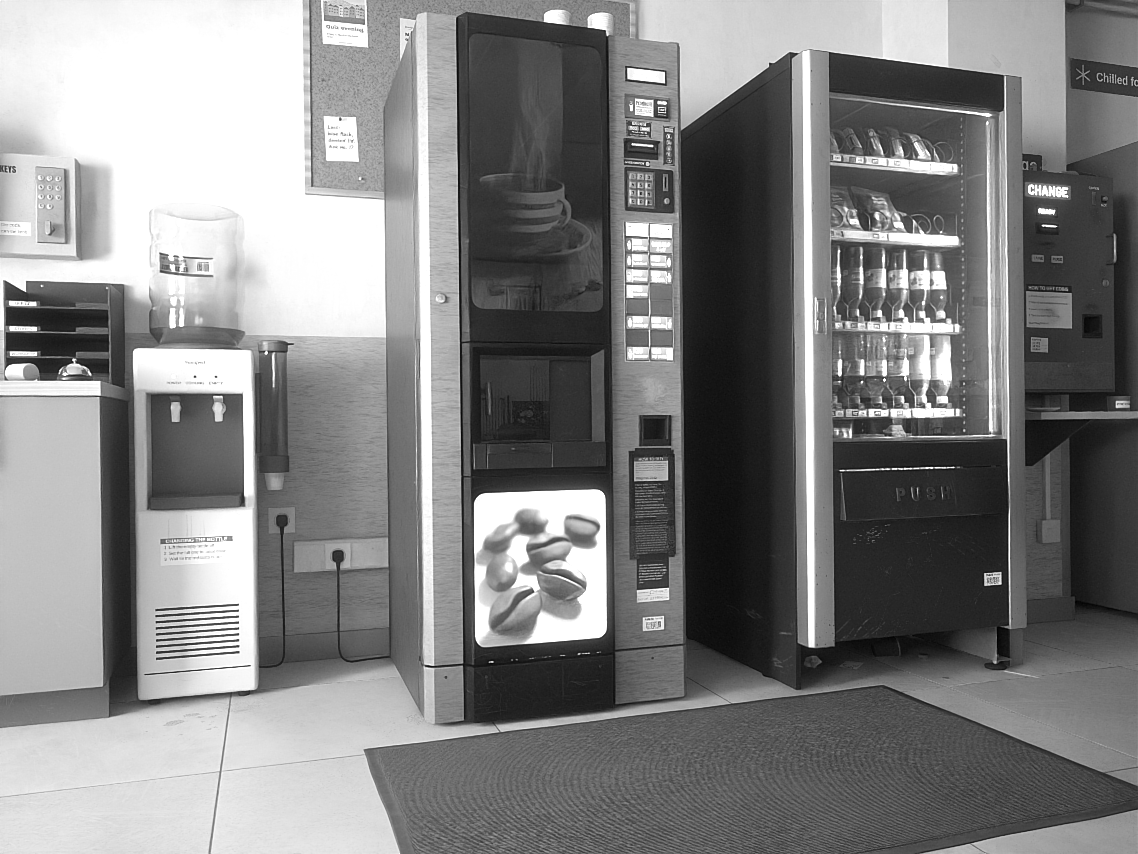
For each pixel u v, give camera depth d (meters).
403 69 2.609
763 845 1.671
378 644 3.140
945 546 2.710
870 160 2.867
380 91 3.139
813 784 1.952
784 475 2.691
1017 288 2.785
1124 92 4.165
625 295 2.516
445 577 2.365
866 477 2.623
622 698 2.514
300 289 3.074
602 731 2.307
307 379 3.081
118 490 2.690
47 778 2.053
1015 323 2.783
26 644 2.363
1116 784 1.934
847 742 2.207
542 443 2.410
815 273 2.570
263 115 3.038
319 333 3.093
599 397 2.476
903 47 3.651
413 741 2.270
